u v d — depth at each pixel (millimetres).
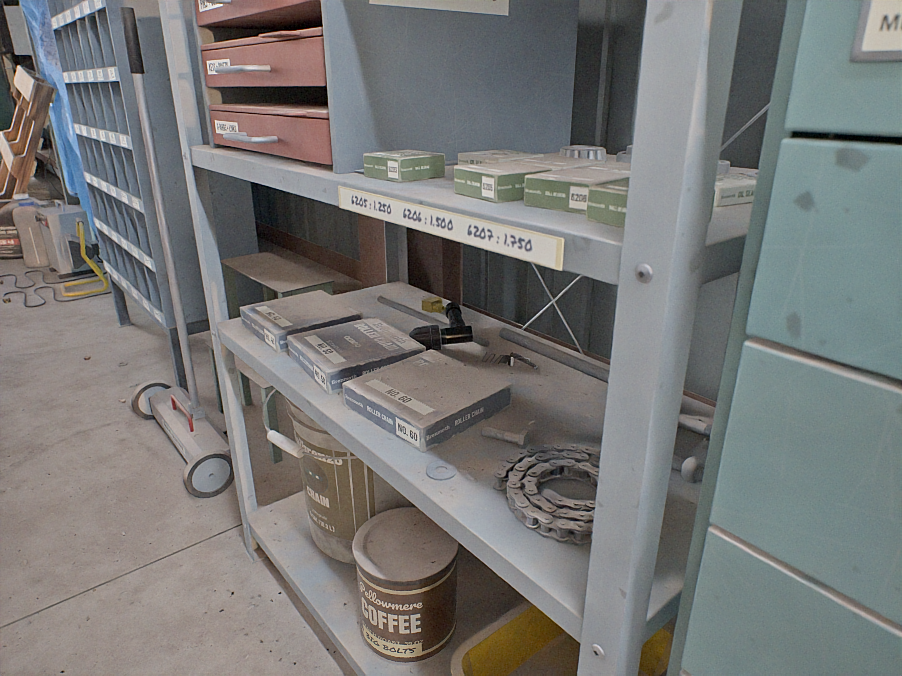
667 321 365
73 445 1707
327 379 845
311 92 1028
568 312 1268
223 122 894
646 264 363
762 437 335
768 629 361
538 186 481
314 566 1139
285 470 1595
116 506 1459
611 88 1064
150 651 1083
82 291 2939
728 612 381
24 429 1788
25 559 1295
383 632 925
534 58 799
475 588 1088
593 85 1090
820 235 288
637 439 401
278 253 2237
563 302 1272
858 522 306
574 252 409
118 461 1634
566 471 668
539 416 797
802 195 290
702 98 321
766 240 308
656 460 410
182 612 1164
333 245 2003
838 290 288
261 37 693
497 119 790
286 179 727
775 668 364
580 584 529
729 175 541
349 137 666
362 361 874
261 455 1660
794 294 304
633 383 392
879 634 311
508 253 450
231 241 1908
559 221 438
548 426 774
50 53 3286
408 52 681
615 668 472
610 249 386
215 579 1243
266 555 1301
